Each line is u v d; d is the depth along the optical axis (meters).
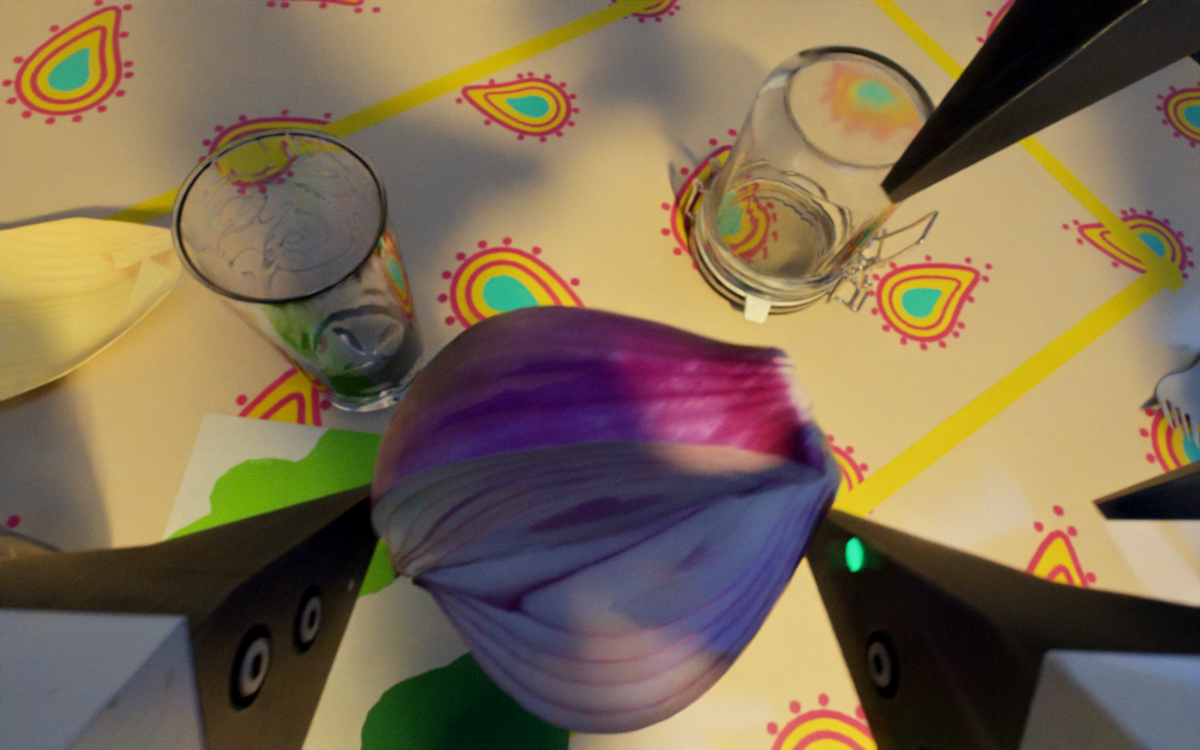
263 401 0.346
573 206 0.407
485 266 0.386
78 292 0.359
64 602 0.062
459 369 0.094
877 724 0.087
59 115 0.400
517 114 0.429
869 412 0.373
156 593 0.063
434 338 0.367
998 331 0.400
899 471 0.361
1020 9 0.093
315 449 0.339
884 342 0.390
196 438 0.335
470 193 0.404
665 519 0.105
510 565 0.115
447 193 0.403
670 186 0.418
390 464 0.093
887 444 0.367
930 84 0.470
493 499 0.096
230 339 0.357
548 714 0.107
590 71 0.448
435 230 0.392
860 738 0.311
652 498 0.099
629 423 0.084
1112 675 0.055
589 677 0.105
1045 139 0.460
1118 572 0.351
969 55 0.484
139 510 0.321
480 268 0.386
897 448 0.366
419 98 0.427
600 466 0.089
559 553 0.112
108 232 0.353
